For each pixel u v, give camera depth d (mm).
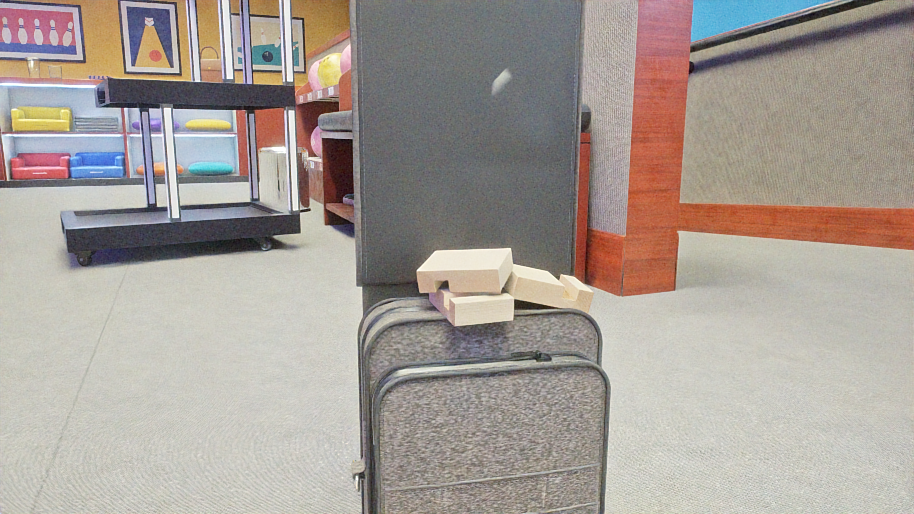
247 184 4709
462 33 515
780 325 1304
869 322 1327
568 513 518
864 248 2347
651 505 673
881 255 2140
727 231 3030
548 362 500
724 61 2985
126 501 676
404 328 490
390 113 514
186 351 1137
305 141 3774
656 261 1548
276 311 1392
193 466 747
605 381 506
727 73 2974
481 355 508
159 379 1009
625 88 1464
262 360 1094
